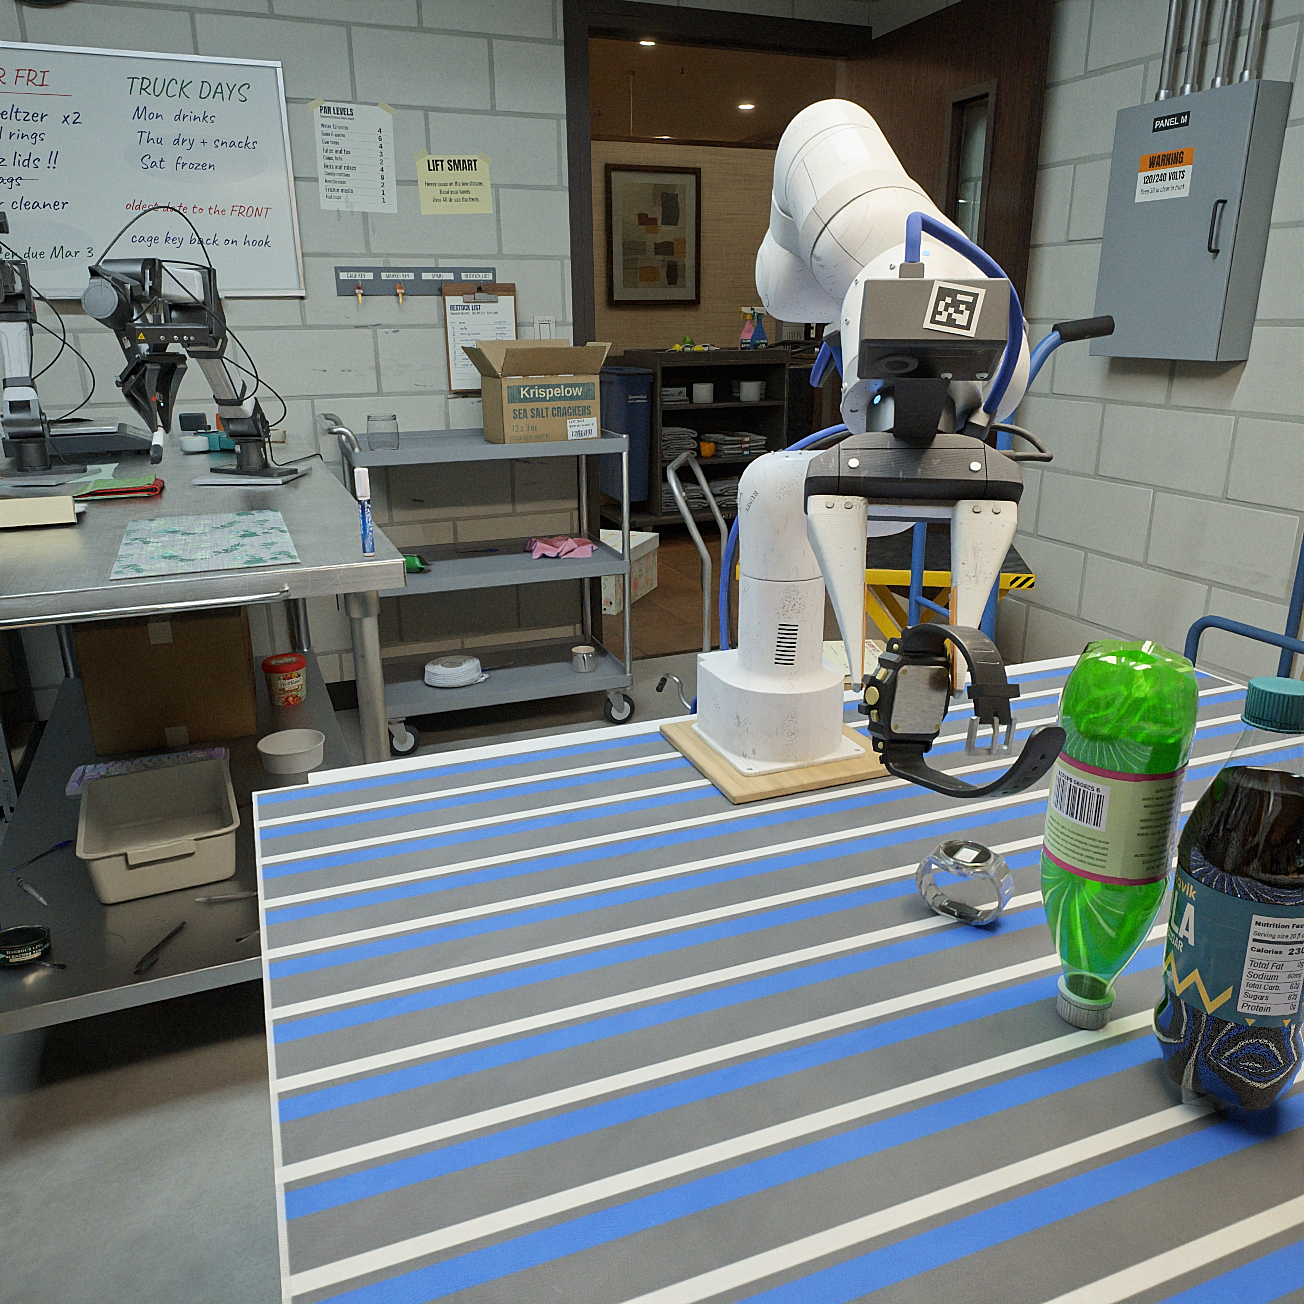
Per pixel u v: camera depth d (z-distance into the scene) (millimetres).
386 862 828
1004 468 543
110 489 2034
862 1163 532
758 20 3294
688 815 901
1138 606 2728
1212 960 531
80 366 2869
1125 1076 590
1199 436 2494
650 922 743
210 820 2134
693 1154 539
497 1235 492
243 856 1998
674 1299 460
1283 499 2316
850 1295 461
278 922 748
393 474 3271
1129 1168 527
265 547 1579
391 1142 548
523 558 3238
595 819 895
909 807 911
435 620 3457
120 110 2726
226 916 1800
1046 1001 655
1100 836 572
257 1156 1611
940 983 673
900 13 3304
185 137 2797
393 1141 549
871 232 637
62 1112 1704
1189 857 537
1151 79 2492
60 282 2783
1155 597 2674
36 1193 1547
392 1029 635
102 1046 1857
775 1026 634
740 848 845
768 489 914
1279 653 2373
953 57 2938
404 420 3237
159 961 1676
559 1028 634
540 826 884
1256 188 2221
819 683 966
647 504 5802
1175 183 2344
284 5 2809
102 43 2683
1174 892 556
